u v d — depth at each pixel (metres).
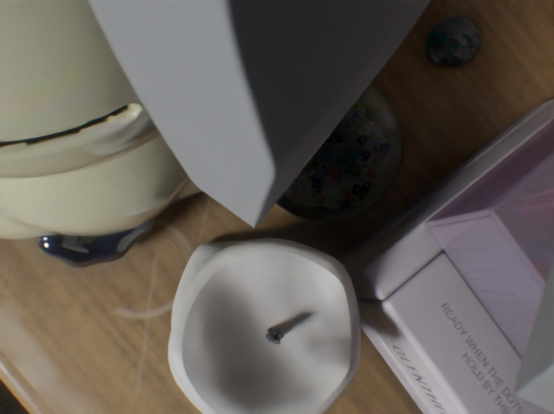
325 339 0.181
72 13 0.085
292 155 0.052
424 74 0.285
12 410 1.015
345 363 0.176
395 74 0.281
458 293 0.200
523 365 0.067
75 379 0.221
